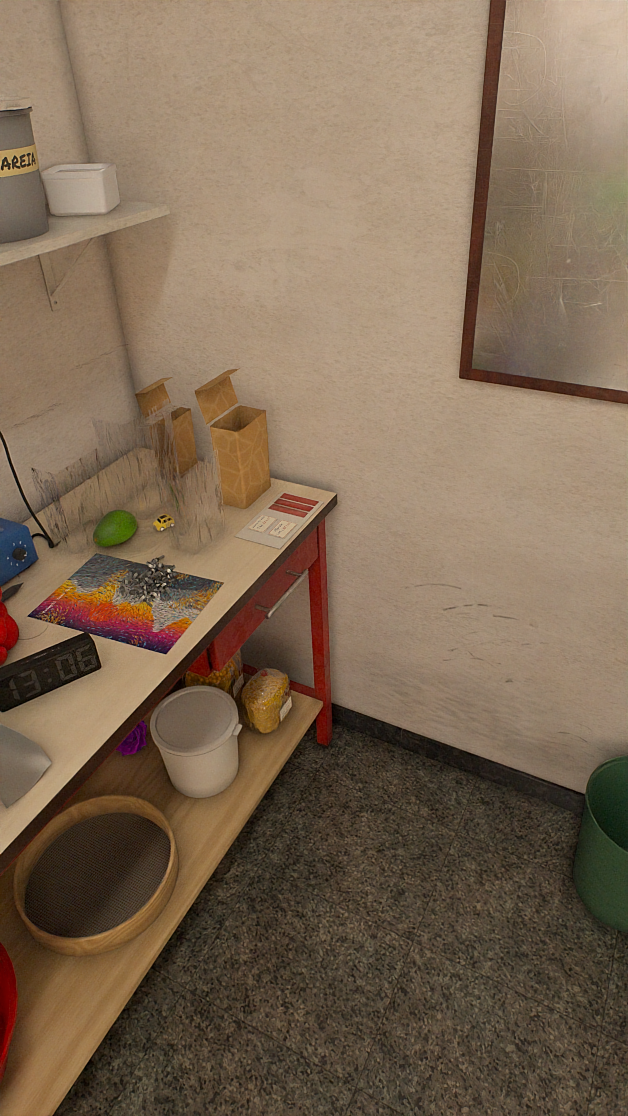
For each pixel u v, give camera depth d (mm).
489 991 1547
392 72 1166
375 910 1699
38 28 1336
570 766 1827
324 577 1742
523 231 1189
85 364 1647
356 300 1409
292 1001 1543
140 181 1487
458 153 1185
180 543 1482
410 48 1136
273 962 1609
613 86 1032
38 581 1390
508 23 1048
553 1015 1505
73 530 1534
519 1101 1386
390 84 1176
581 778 1832
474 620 1712
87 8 1341
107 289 1651
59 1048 1308
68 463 1674
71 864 1599
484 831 1859
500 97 1102
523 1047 1460
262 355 1582
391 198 1274
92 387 1684
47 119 1401
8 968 1281
